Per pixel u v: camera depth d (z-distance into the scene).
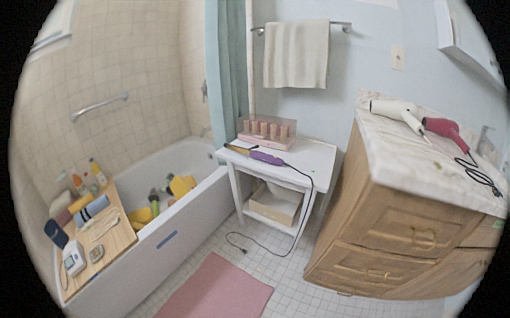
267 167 0.527
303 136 0.784
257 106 0.851
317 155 0.596
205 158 1.213
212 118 0.671
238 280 0.596
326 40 0.436
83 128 0.467
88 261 0.192
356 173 0.317
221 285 0.564
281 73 0.604
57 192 0.280
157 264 0.465
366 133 0.274
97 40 0.340
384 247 0.224
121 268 0.292
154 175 1.004
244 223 0.939
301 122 0.754
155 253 0.460
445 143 0.235
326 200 0.882
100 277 0.184
